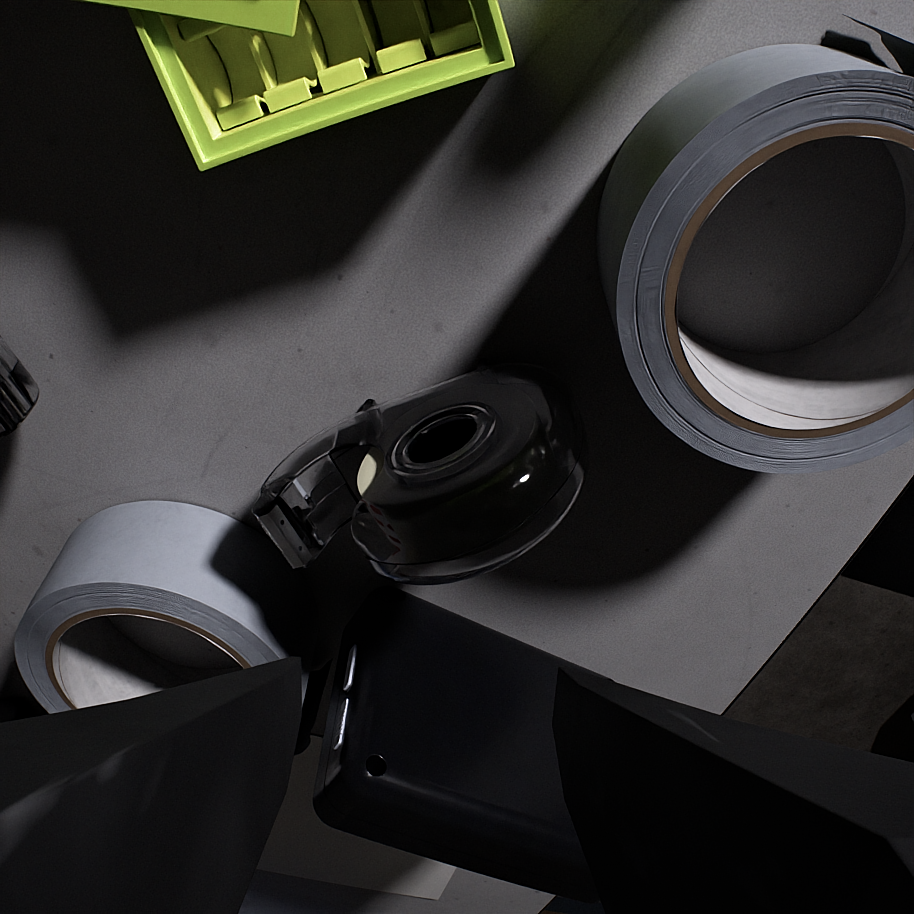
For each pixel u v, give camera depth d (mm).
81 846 54
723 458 223
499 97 212
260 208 232
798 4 193
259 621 276
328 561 310
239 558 287
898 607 1499
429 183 226
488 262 240
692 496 287
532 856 260
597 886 95
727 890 65
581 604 319
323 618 329
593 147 219
